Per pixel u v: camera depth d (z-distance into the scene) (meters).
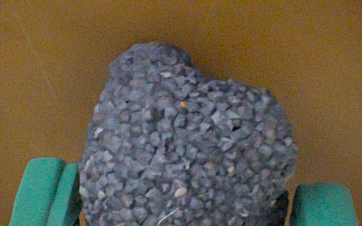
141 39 0.172
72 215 0.158
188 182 0.141
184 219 0.140
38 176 0.161
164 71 0.153
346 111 0.179
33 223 0.147
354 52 0.170
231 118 0.147
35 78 0.180
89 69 0.177
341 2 0.164
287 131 0.154
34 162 0.166
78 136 0.188
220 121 0.146
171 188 0.140
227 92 0.150
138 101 0.147
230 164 0.145
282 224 0.171
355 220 0.158
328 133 0.183
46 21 0.171
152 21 0.170
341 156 0.186
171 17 0.169
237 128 0.146
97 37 0.173
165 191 0.139
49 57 0.176
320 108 0.179
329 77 0.174
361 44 0.169
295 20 0.167
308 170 0.189
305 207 0.160
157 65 0.155
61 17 0.170
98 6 0.168
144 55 0.159
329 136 0.183
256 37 0.170
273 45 0.171
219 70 0.175
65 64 0.177
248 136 0.146
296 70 0.174
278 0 0.165
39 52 0.176
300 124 0.182
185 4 0.167
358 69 0.173
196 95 0.149
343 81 0.175
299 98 0.178
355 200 0.193
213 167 0.143
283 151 0.150
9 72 0.179
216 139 0.145
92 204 0.150
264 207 0.154
